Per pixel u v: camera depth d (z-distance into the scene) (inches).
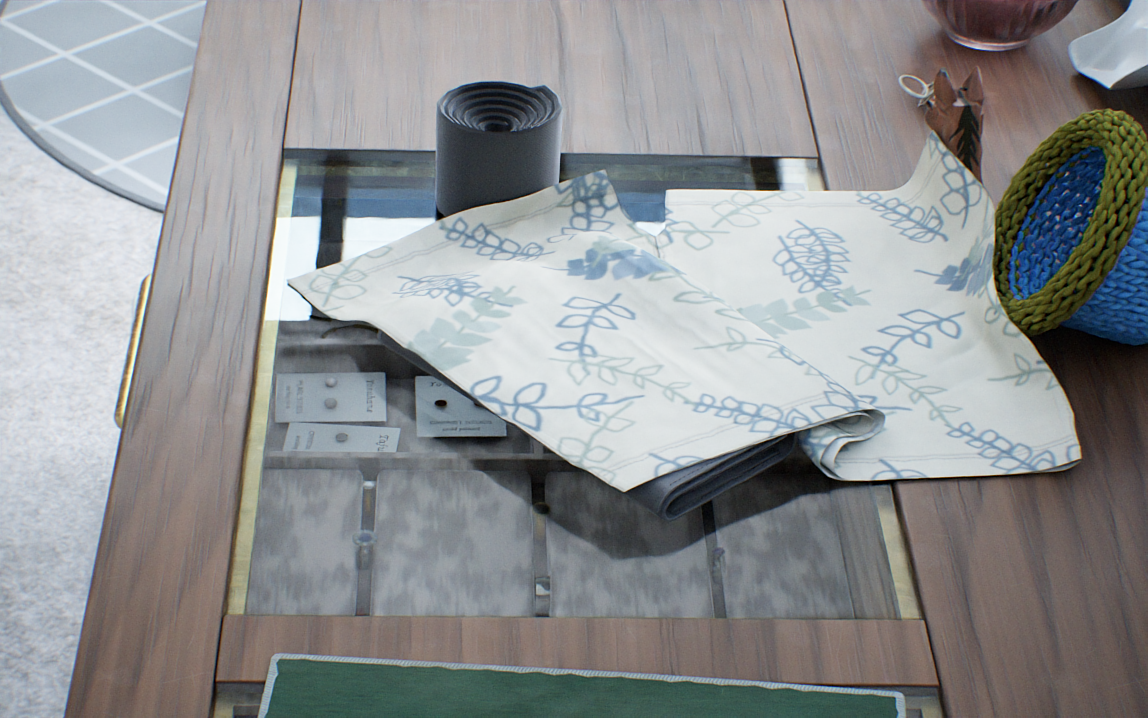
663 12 61.46
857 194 54.35
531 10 61.26
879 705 40.80
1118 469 46.51
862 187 54.76
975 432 47.17
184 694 40.38
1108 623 42.81
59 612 90.40
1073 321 48.71
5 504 95.48
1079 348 49.83
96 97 121.87
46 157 117.28
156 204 113.77
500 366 46.69
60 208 113.55
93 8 129.73
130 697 40.27
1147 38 58.77
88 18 128.77
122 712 39.97
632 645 41.84
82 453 98.35
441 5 61.28
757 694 40.89
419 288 49.82
